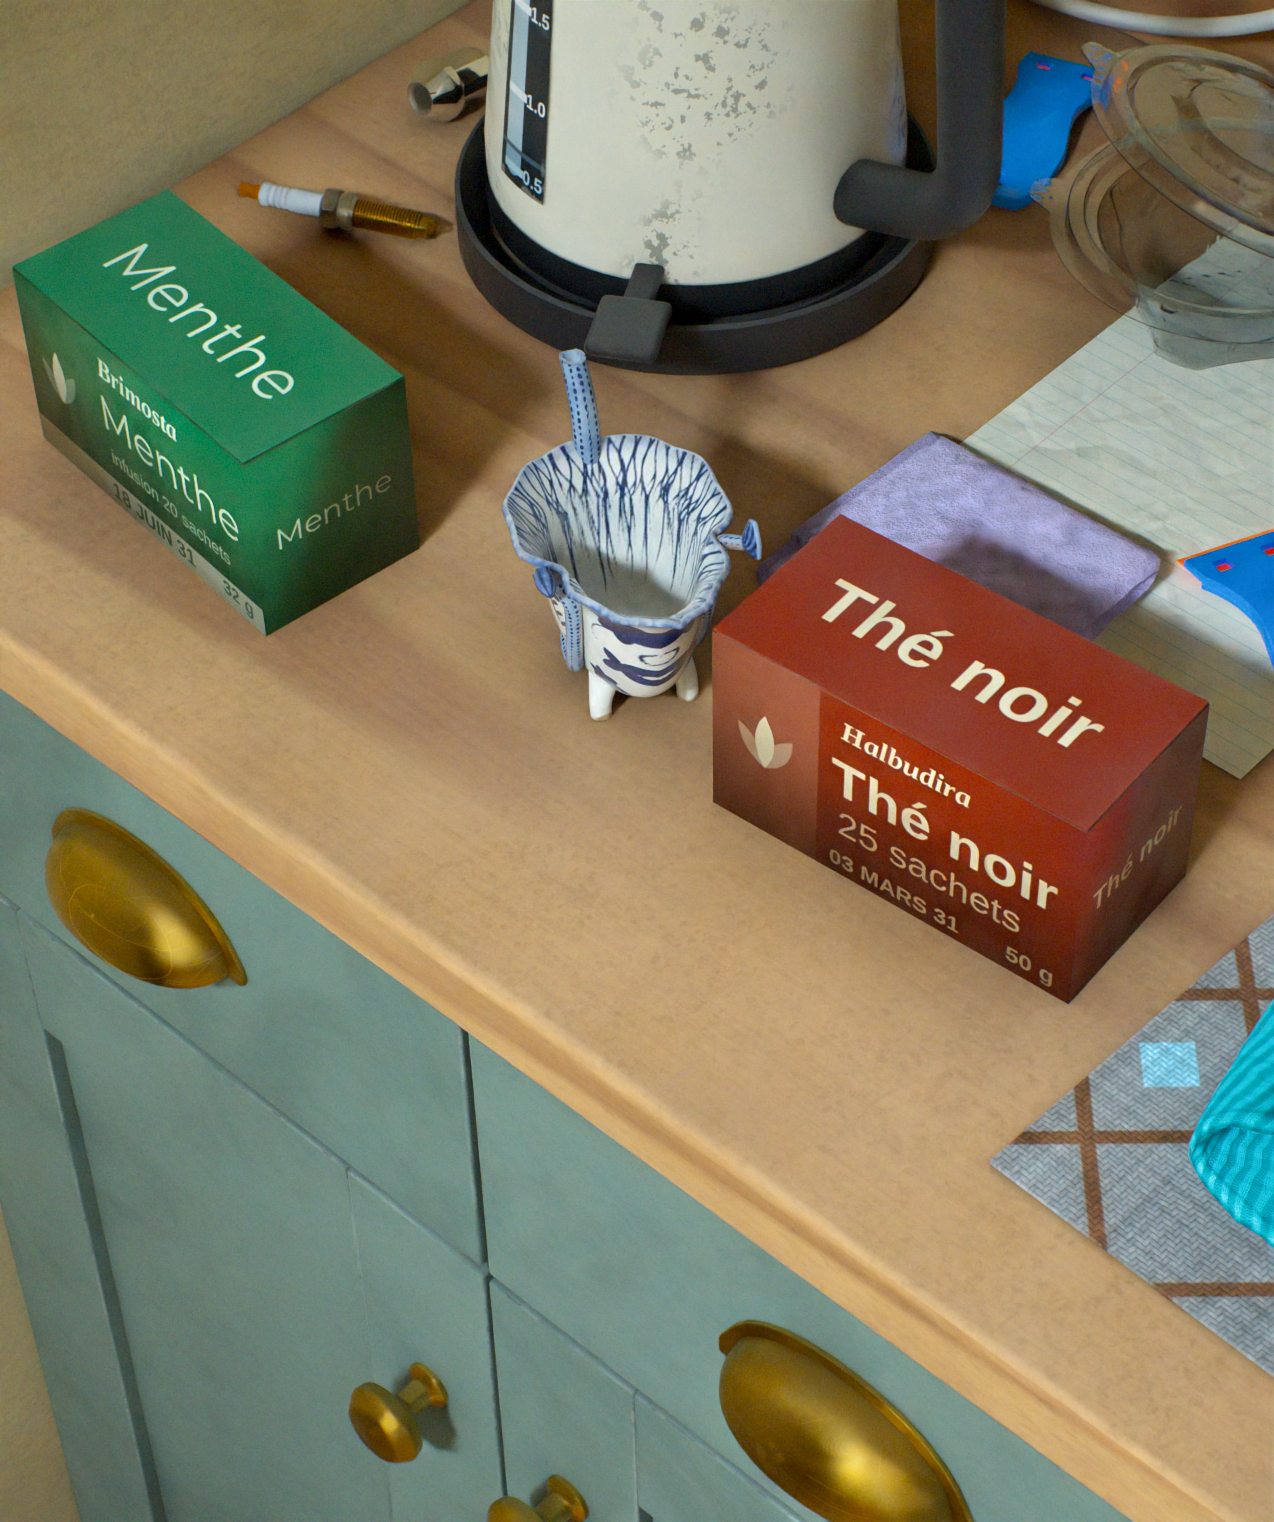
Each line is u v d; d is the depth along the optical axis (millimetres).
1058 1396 920
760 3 1134
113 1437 1604
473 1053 1100
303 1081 1211
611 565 1117
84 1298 1520
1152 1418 913
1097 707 992
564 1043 1009
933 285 1250
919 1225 959
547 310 1217
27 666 1130
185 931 1186
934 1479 1029
